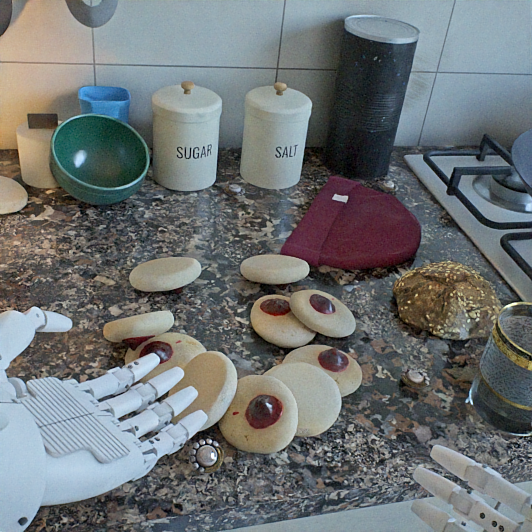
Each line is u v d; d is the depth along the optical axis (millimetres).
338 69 896
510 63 1021
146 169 795
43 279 687
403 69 866
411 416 588
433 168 960
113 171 846
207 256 753
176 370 499
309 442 552
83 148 834
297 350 617
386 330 681
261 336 646
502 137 1101
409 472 538
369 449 553
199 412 471
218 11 868
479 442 573
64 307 655
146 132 943
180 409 472
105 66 874
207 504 494
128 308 665
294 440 552
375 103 881
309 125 1000
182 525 492
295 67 940
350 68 870
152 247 755
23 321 403
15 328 394
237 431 527
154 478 507
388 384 618
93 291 680
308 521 607
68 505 481
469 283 700
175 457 525
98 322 643
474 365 653
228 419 536
